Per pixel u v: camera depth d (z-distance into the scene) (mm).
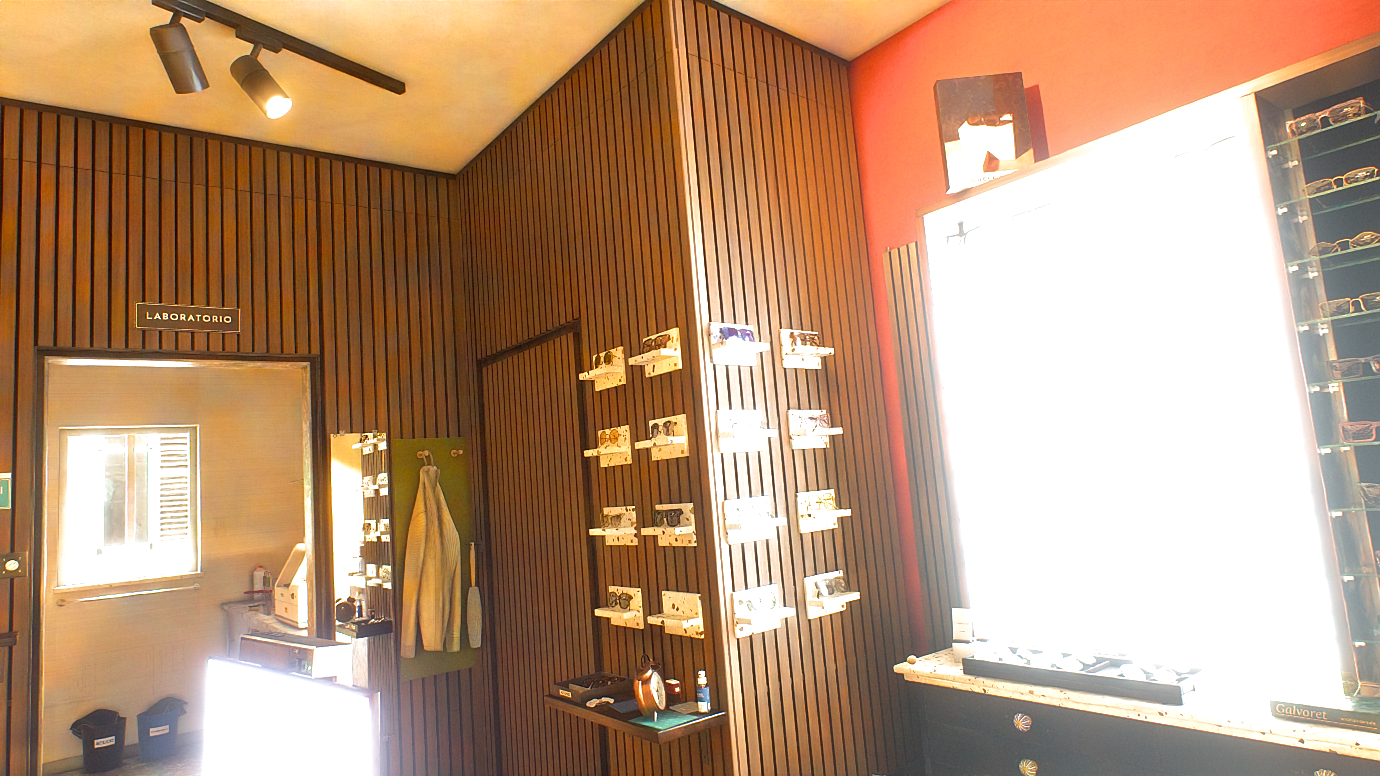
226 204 3200
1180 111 1934
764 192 2629
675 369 2407
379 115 3179
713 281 2415
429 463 3522
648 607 2522
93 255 2931
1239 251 2006
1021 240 2464
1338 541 1709
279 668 1269
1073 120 2378
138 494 8878
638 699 2184
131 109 2979
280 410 6253
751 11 2682
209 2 2397
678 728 2120
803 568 2501
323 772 1150
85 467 8587
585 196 2857
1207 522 2055
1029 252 2443
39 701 2670
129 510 5703
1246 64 2030
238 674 1390
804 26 2798
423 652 3389
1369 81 1807
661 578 2470
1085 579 2299
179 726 5578
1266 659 1951
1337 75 1763
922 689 2280
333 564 3240
